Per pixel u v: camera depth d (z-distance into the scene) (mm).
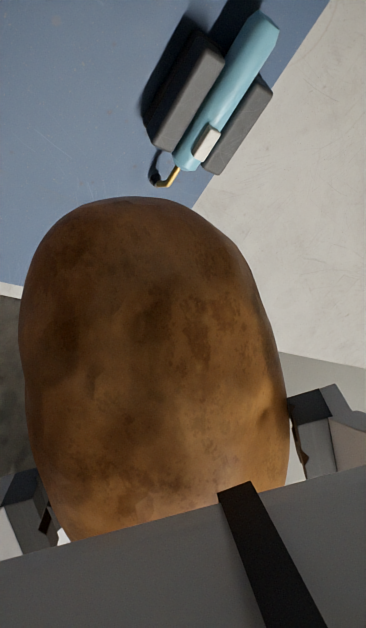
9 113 300
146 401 120
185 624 80
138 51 300
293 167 408
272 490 101
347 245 505
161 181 354
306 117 378
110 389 119
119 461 122
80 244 124
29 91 295
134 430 121
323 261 510
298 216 451
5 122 303
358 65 362
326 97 372
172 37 301
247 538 87
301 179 421
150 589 88
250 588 82
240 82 304
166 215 129
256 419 134
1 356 1004
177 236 127
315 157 409
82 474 124
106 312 118
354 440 125
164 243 124
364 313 610
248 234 445
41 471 135
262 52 295
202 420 123
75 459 124
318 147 402
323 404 138
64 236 126
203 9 296
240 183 401
